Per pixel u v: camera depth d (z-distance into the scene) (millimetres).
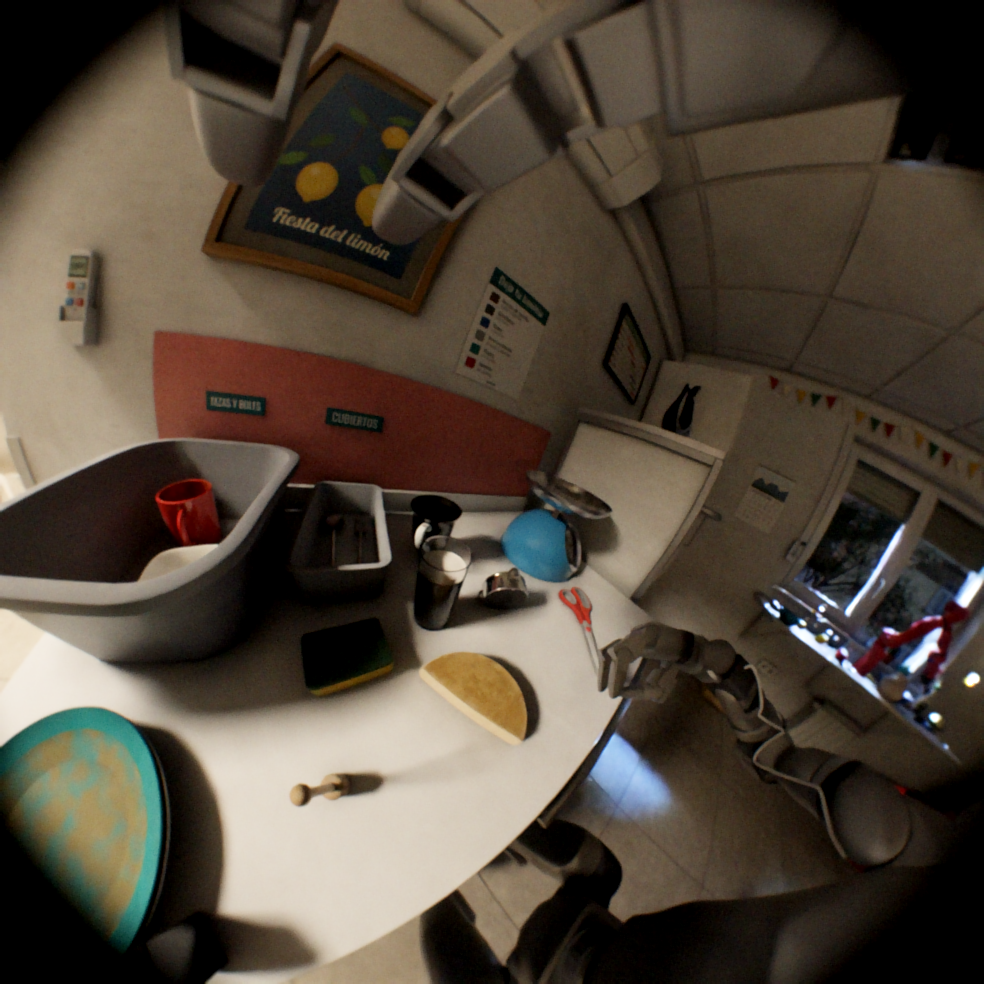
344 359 279
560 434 739
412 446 442
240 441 210
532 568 433
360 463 385
